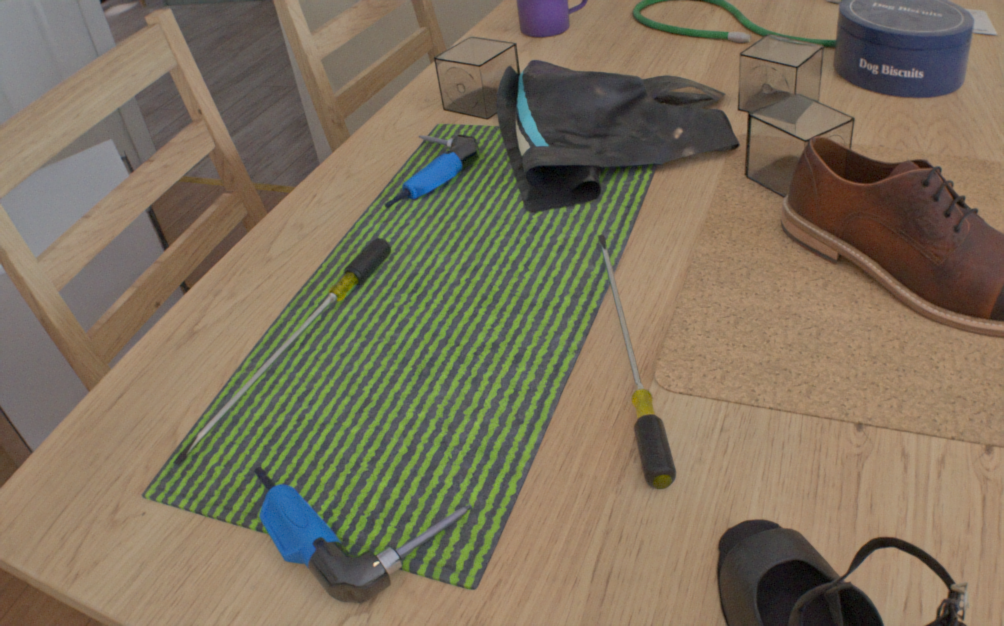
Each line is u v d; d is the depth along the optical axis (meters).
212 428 0.630
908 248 0.657
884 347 0.638
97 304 1.511
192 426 0.649
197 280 2.157
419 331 0.712
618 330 0.692
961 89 0.981
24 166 0.858
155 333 0.759
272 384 0.679
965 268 0.631
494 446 0.601
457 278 0.766
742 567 0.463
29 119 0.859
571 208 0.838
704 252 0.760
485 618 0.497
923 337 0.641
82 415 0.679
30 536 0.577
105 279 1.496
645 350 0.669
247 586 0.530
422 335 0.708
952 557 0.488
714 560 0.511
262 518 0.545
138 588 0.535
